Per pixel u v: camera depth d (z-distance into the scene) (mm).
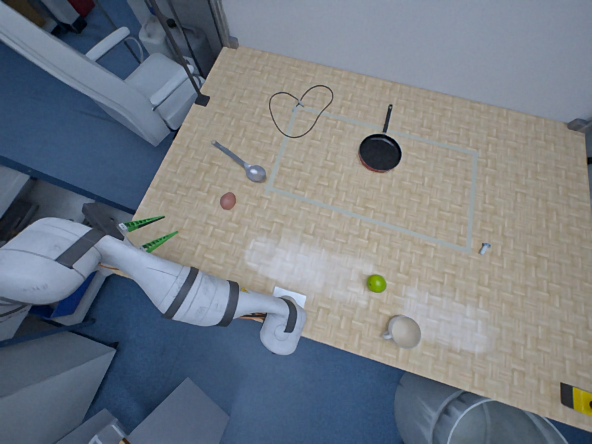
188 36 1582
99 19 2292
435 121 971
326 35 926
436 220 844
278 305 427
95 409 1360
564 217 852
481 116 980
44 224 267
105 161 1835
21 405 903
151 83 1420
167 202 855
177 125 1439
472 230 834
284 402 1378
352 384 1408
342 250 809
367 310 753
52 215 1184
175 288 326
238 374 1418
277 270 787
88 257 288
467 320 747
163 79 1425
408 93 1012
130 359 1436
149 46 1643
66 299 1306
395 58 932
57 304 1315
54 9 2048
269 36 1002
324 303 758
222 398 1381
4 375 929
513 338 733
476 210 857
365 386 1406
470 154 926
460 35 793
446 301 763
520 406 680
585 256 811
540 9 676
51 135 1900
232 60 1058
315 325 739
